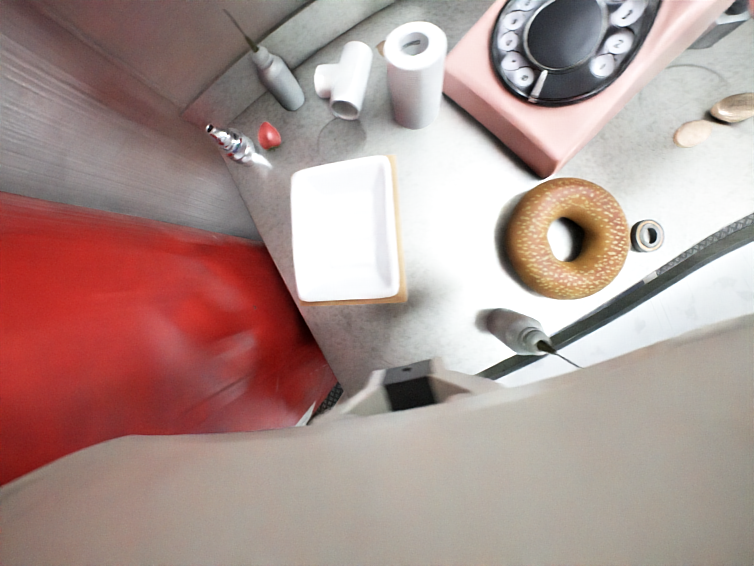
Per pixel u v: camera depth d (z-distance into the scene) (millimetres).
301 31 200
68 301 93
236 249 276
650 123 163
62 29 116
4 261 78
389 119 216
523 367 315
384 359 225
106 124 177
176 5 134
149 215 315
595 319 318
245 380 185
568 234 186
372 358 228
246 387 184
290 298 299
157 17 134
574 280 159
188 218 374
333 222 209
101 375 93
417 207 214
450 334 211
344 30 220
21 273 80
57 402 73
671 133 159
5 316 70
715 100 150
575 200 156
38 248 92
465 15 195
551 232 189
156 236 183
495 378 328
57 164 175
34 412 66
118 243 141
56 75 129
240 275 238
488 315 203
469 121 201
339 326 234
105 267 121
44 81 128
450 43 200
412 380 71
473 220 204
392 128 216
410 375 75
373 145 221
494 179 198
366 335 228
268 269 297
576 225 184
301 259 189
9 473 59
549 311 192
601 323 297
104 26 123
